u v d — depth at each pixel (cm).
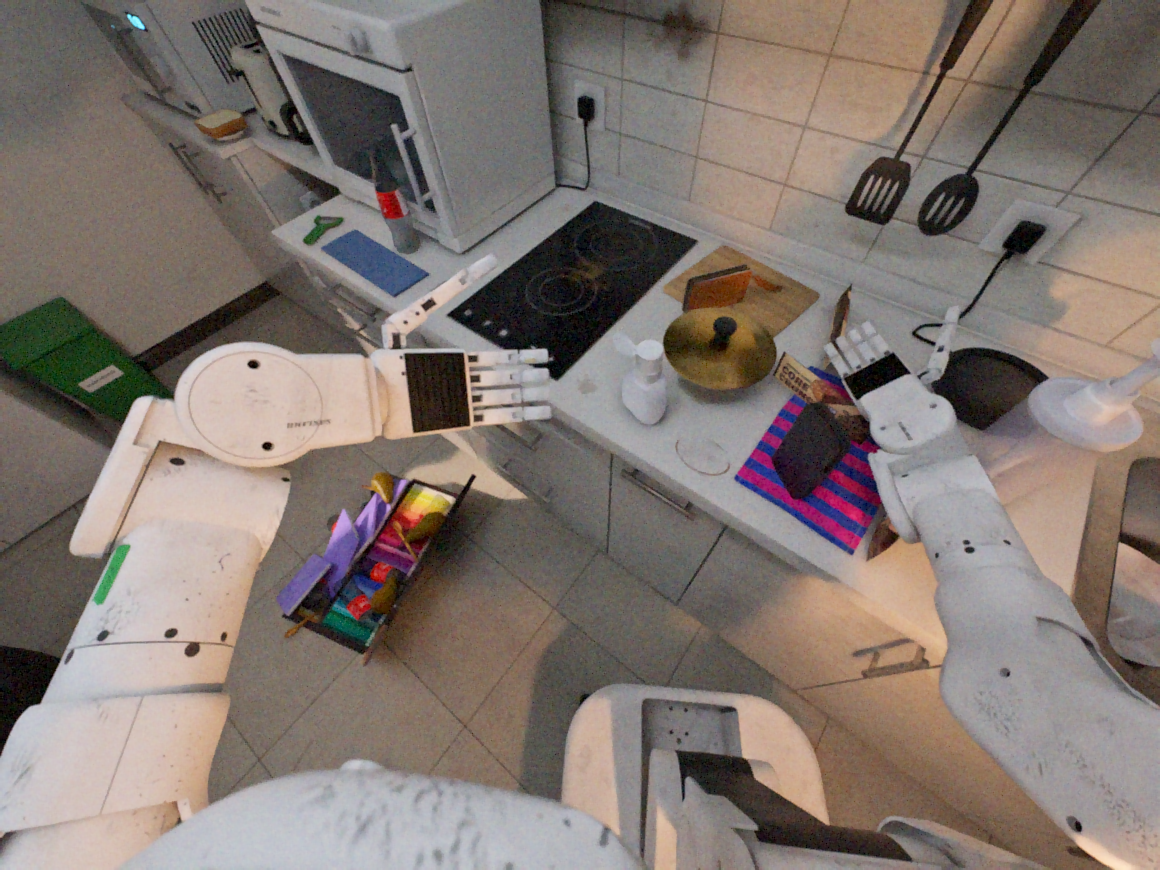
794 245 93.4
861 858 31.6
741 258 97.9
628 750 90.5
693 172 97.9
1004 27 59.3
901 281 85.8
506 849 6.2
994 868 33.1
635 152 102.9
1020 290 77.1
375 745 124.2
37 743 21.4
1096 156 62.1
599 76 96.1
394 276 98.2
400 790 6.7
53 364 156.9
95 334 161.9
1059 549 62.0
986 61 62.2
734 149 89.4
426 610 143.1
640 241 102.2
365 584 136.9
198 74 132.1
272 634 140.8
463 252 102.9
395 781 6.8
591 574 147.7
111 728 22.5
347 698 130.5
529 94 94.4
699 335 71.9
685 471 70.3
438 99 79.6
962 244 77.6
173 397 193.8
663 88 89.8
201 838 6.5
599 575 147.4
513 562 150.7
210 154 144.6
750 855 27.0
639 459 72.3
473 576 148.6
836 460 55.8
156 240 183.3
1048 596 36.0
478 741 123.8
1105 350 74.5
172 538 27.7
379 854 5.8
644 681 130.4
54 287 167.7
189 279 198.2
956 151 70.0
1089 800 25.7
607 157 108.3
